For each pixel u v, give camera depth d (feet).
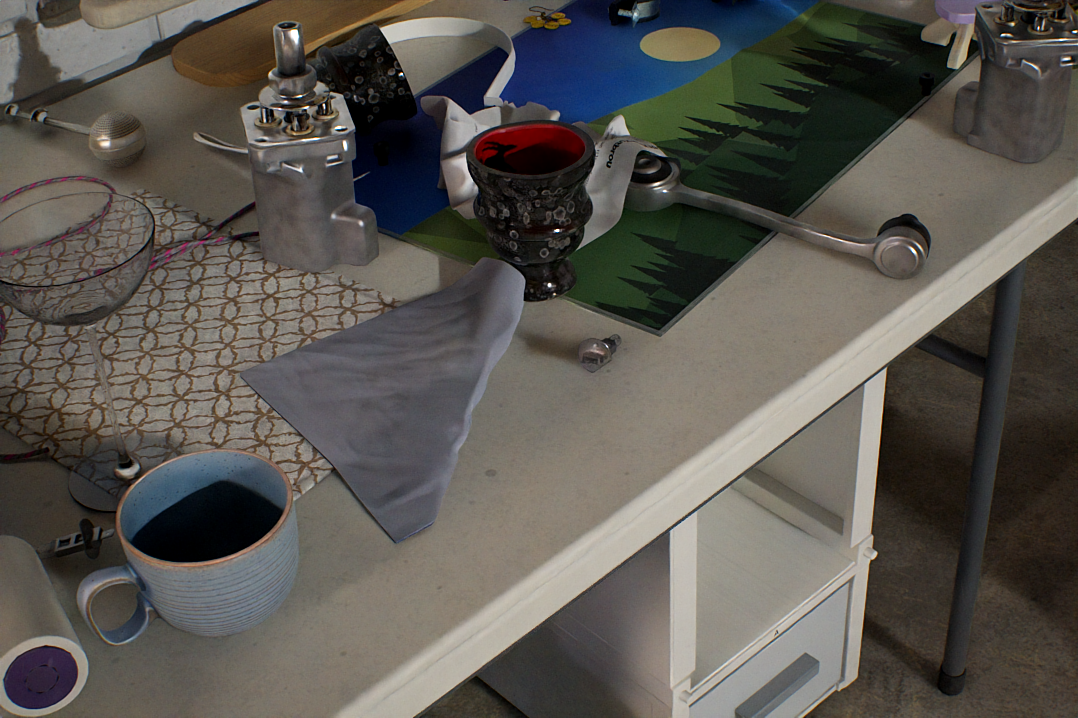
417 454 3.245
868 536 5.446
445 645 2.859
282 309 3.723
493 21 4.980
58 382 3.535
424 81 4.664
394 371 3.481
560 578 3.040
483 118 4.351
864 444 5.154
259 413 3.406
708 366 3.472
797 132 4.289
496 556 3.023
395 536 3.074
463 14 5.036
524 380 3.465
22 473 3.293
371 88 4.226
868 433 5.142
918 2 4.950
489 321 3.565
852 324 3.570
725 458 3.302
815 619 5.451
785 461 5.620
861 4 4.955
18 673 2.644
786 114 4.375
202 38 4.894
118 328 3.696
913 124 4.308
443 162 4.028
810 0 4.982
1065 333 7.598
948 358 5.098
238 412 3.413
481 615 2.907
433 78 4.677
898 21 4.830
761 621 5.260
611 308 3.659
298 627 2.896
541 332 3.607
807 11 4.916
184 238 4.006
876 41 4.722
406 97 4.250
